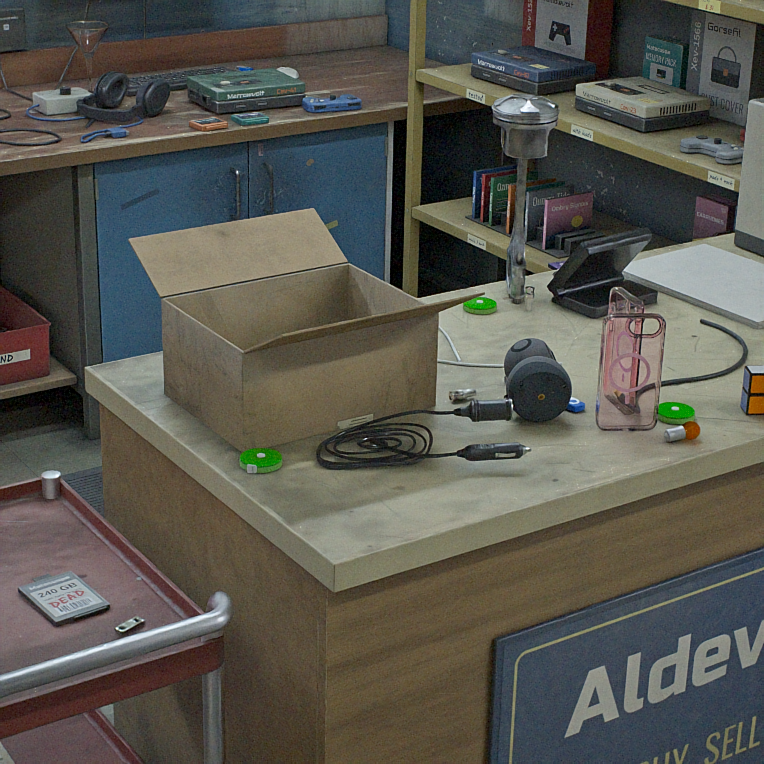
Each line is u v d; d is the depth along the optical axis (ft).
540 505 6.234
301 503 6.189
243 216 13.893
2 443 13.716
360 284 7.342
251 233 7.344
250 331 7.224
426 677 6.346
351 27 16.368
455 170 16.130
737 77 12.380
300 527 6.015
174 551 6.995
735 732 7.511
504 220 13.884
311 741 6.260
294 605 6.159
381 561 5.886
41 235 14.031
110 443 7.357
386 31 16.607
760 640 7.386
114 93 14.011
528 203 13.418
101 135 13.134
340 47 16.375
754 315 8.023
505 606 6.455
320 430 6.746
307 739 6.286
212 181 13.619
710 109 12.675
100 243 13.245
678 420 6.909
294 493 6.263
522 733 6.714
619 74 13.900
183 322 6.797
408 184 14.401
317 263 7.344
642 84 12.729
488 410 6.722
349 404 6.783
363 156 14.357
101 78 13.858
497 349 7.651
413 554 5.960
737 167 11.364
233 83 14.058
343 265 7.381
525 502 6.236
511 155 7.907
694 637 7.120
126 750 7.218
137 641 5.677
